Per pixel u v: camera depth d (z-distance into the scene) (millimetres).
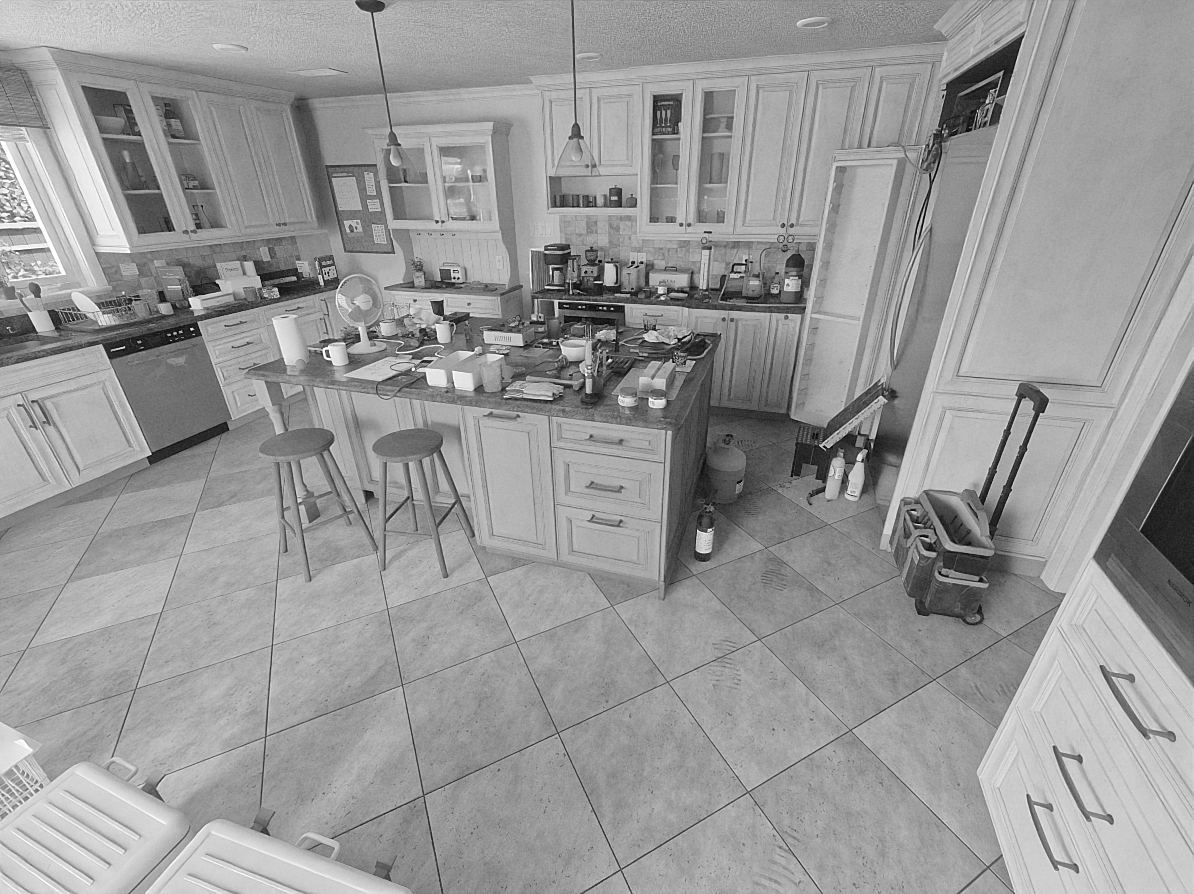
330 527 2958
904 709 1902
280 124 4438
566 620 2305
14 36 2801
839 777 1689
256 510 3123
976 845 1515
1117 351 2054
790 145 3594
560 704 1935
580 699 1952
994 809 1482
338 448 3039
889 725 1847
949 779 1680
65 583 2570
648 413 2048
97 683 2047
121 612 2386
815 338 3680
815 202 3692
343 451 3048
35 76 3174
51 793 1325
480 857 1500
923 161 2896
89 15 2464
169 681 2049
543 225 4707
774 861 1483
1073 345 2082
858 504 3103
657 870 1466
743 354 3977
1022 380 2197
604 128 3952
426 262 5225
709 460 3055
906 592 2301
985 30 2138
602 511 2292
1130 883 984
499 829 1564
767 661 2097
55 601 2459
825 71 3370
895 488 2571
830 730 1832
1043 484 2336
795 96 3473
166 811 1279
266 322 4245
